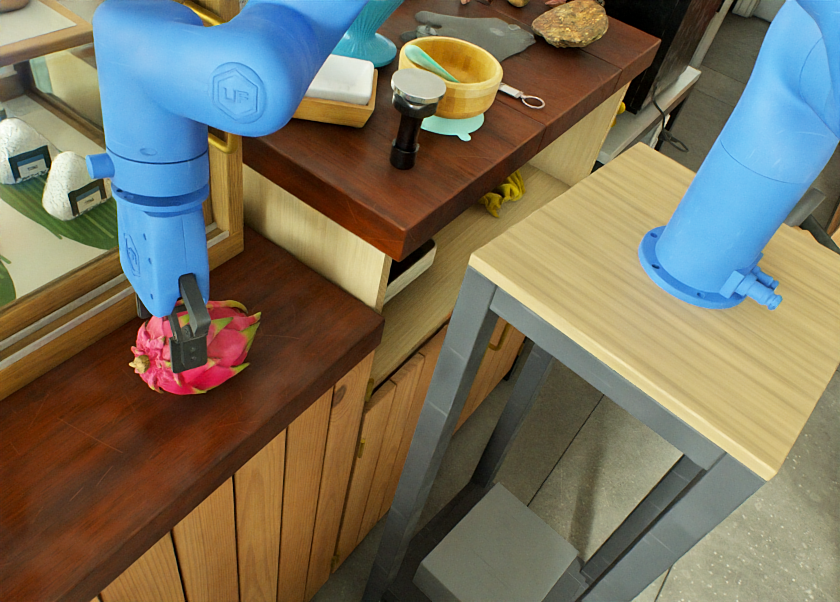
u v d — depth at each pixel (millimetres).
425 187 760
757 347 677
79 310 681
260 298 788
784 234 827
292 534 990
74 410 648
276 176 784
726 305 704
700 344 665
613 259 733
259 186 818
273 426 699
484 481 1521
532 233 739
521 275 688
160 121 483
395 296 1109
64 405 650
